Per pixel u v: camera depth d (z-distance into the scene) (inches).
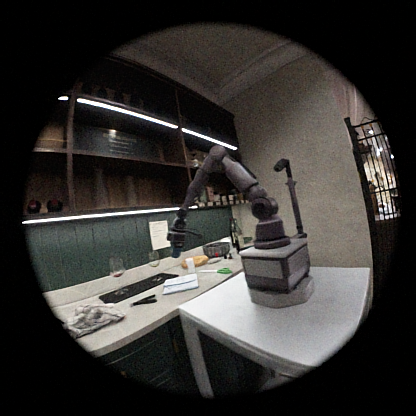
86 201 37.22
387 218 58.86
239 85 80.09
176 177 52.88
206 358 27.33
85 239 35.66
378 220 61.28
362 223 53.27
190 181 49.07
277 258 18.77
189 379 23.47
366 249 52.59
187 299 27.45
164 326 22.81
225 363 30.42
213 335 18.18
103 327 20.84
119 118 40.45
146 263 45.67
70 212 26.34
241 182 24.45
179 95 55.35
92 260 35.94
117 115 39.11
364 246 53.03
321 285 21.64
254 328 16.11
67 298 30.18
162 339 22.11
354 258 55.38
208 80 77.62
